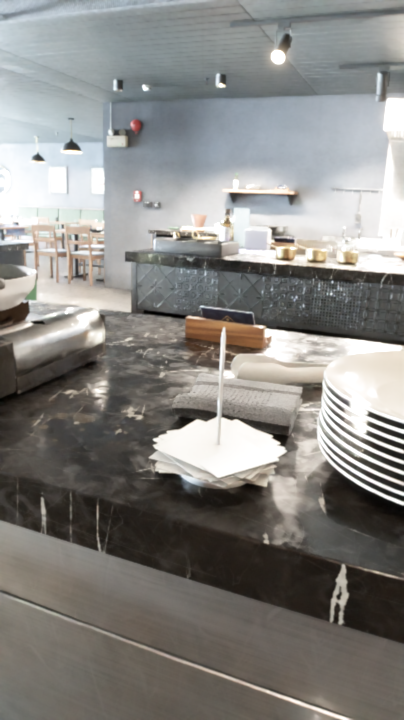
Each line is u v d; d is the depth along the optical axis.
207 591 0.503
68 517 0.498
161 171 6.887
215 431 0.561
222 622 0.506
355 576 0.401
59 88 6.149
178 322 1.202
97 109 7.485
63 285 7.685
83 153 11.859
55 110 7.687
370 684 0.462
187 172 6.760
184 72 5.197
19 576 0.600
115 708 0.598
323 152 6.094
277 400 0.676
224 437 0.548
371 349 1.037
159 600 0.529
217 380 0.743
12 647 0.640
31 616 0.611
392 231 6.035
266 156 6.345
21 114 8.151
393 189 5.918
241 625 0.498
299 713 0.500
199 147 6.619
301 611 0.427
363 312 2.039
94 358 0.869
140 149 6.917
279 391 0.710
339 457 0.502
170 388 0.770
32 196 12.653
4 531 0.590
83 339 0.829
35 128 9.725
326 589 0.413
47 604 0.594
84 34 4.106
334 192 6.163
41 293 6.963
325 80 5.267
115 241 7.402
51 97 6.710
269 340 1.041
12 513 0.526
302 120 6.089
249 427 0.578
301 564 0.416
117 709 0.597
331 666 0.472
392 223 6.013
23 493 0.512
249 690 0.516
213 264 2.196
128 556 0.482
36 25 3.921
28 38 4.252
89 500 0.482
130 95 6.423
